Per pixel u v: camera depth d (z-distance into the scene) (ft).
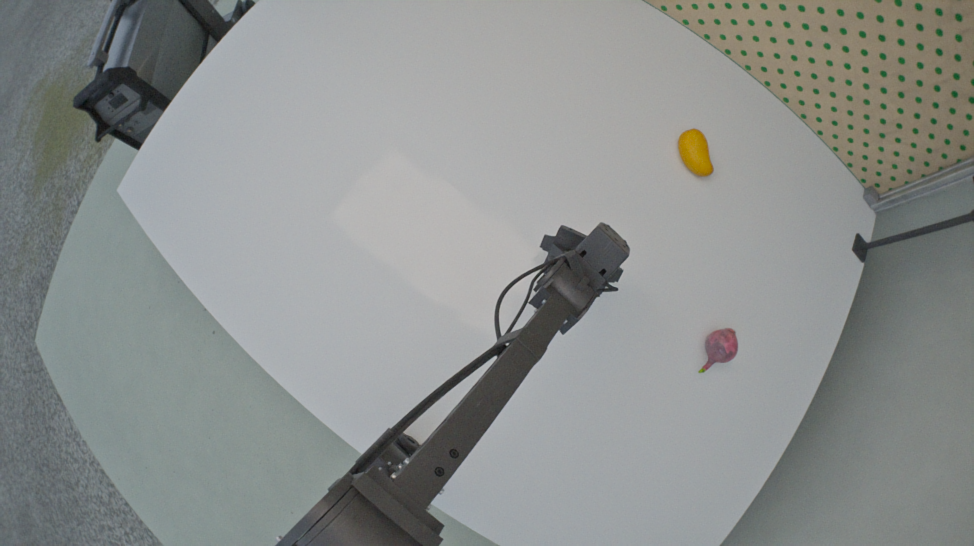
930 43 1.103
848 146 2.478
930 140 1.637
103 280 5.087
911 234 1.913
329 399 2.491
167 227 2.632
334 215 2.625
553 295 1.624
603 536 2.377
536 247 2.595
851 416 2.531
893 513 1.485
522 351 1.346
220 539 4.611
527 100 2.711
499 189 2.637
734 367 2.500
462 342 2.532
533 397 2.492
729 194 2.636
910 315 2.319
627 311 2.548
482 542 4.680
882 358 2.484
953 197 1.840
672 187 2.640
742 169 2.659
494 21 2.798
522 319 2.546
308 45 2.796
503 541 2.380
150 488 4.675
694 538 2.358
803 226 2.612
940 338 1.830
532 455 2.450
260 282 2.577
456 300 2.560
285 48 2.799
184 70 3.851
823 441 2.710
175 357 4.946
